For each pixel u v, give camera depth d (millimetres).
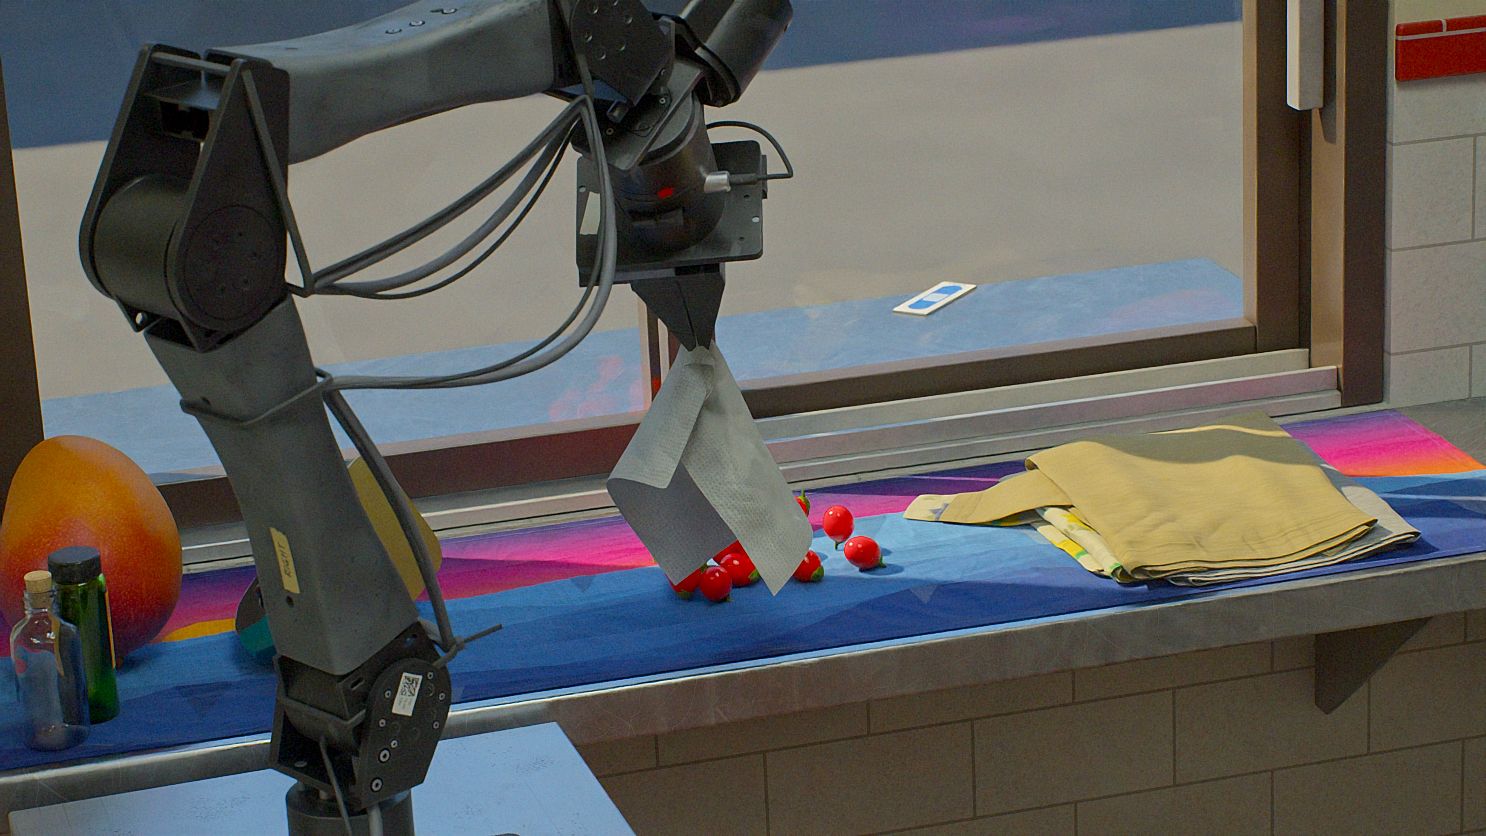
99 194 1620
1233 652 2469
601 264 1870
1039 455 2261
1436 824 2557
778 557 1990
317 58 1622
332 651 1695
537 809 1882
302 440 1651
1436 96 2386
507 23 1695
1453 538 2183
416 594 2112
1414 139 2391
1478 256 2431
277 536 1686
